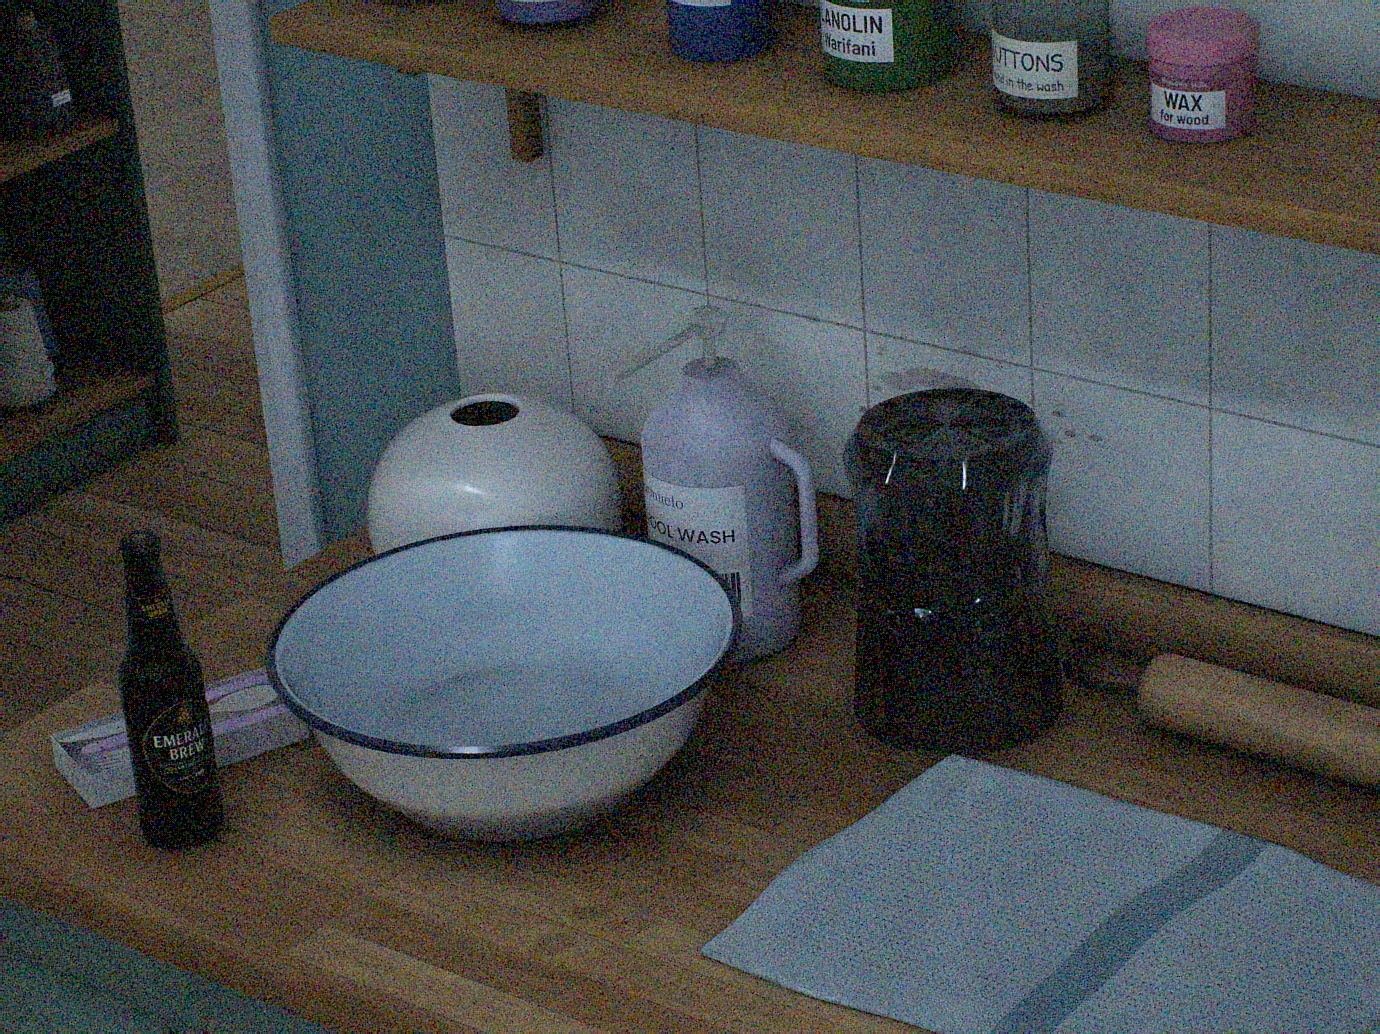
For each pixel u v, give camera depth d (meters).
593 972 2.284
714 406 2.584
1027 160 2.279
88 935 2.464
